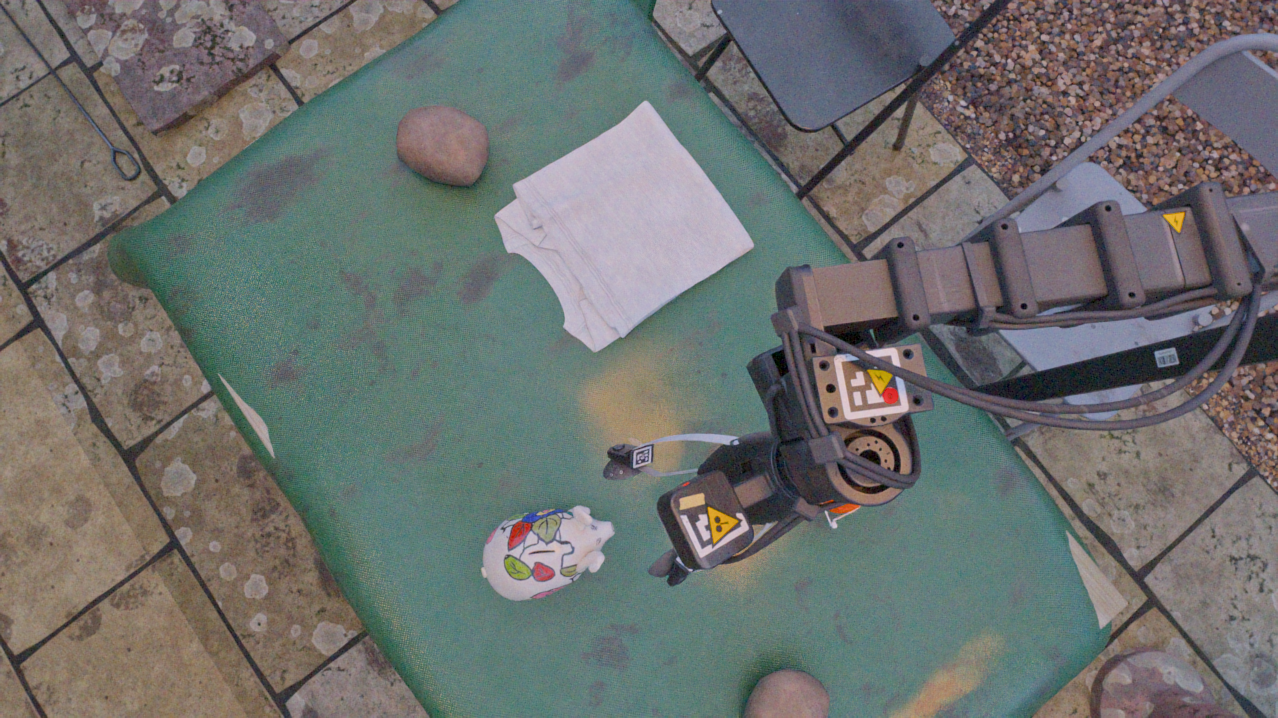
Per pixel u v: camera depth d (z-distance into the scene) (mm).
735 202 903
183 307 873
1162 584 1512
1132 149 1695
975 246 326
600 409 859
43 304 1644
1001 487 825
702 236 888
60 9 1787
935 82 1737
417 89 932
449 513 837
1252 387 1588
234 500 1558
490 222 904
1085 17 1762
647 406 859
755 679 801
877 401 301
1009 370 1600
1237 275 310
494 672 800
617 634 811
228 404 872
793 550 826
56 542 1544
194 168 1704
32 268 1660
